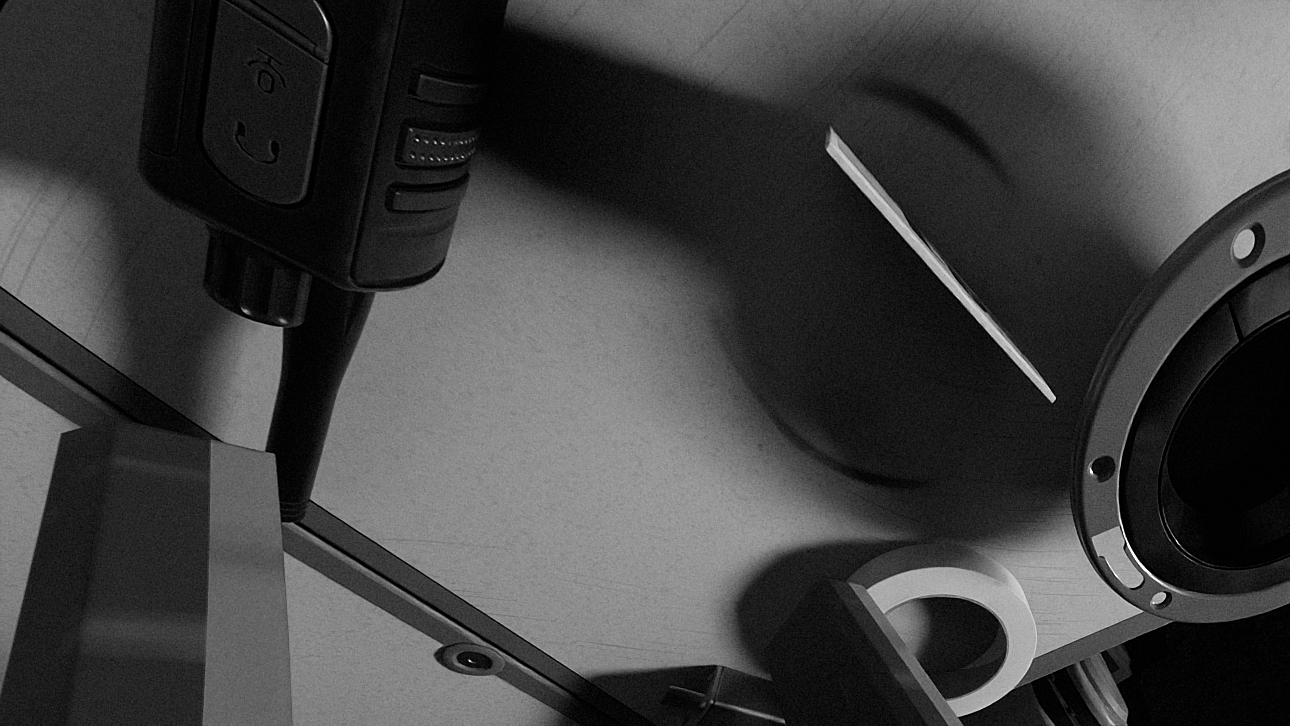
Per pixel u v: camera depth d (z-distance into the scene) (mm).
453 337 215
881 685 86
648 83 189
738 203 208
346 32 135
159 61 132
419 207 163
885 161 210
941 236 226
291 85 137
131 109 173
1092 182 228
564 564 270
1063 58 207
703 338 229
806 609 97
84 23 163
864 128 204
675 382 235
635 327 223
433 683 292
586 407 235
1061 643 377
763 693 326
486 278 207
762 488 267
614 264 211
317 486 233
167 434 53
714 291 221
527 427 235
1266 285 200
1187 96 221
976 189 221
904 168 213
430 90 149
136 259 190
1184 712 1570
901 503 287
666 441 247
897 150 209
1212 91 222
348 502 239
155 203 184
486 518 252
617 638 298
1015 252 235
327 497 236
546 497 251
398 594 263
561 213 201
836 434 260
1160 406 216
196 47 132
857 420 259
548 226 202
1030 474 294
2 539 224
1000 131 213
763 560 289
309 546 245
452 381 222
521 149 191
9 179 175
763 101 196
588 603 284
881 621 98
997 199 224
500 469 242
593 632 293
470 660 288
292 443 206
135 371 205
